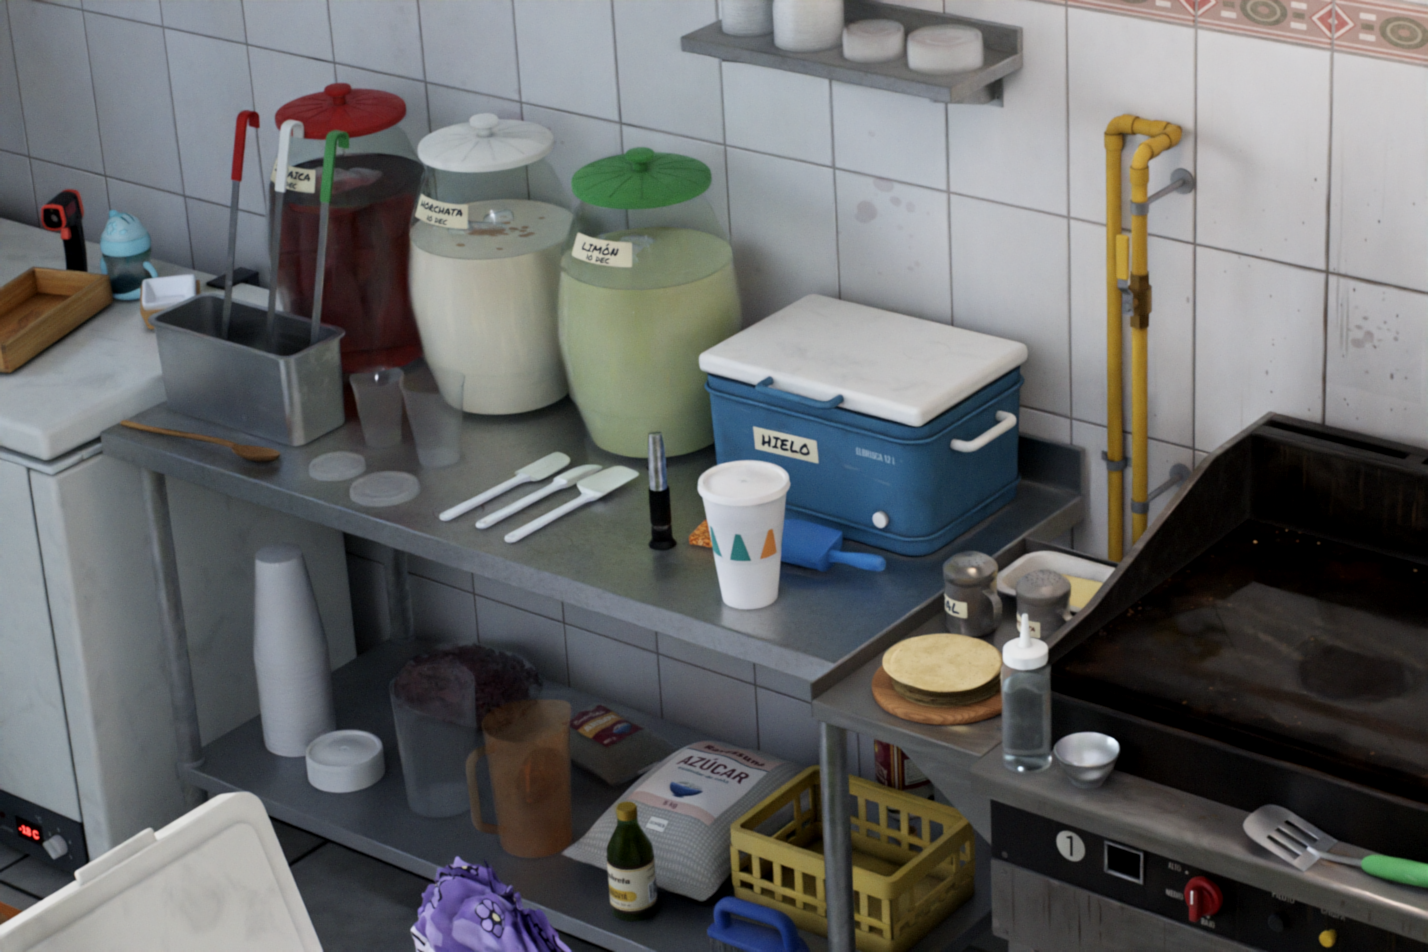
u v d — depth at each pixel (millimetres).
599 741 5288
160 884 2979
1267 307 4477
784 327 4780
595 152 5139
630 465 4937
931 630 4398
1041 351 4742
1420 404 4384
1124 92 4493
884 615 4465
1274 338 4488
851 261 4900
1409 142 4251
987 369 4615
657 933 4874
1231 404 4572
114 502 5267
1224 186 4449
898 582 4550
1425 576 4310
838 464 4624
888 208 4820
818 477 4658
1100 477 4759
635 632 5479
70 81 5861
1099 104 4526
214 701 5549
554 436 5045
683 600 4535
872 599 4509
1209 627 4216
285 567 5283
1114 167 4521
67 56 5841
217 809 3043
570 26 5075
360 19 5352
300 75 5488
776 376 4634
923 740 4149
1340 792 3850
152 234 5875
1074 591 4452
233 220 5175
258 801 3078
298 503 4914
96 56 5792
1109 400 4668
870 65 4549
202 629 5488
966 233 4748
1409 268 4319
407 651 5709
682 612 4504
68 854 5501
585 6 5041
